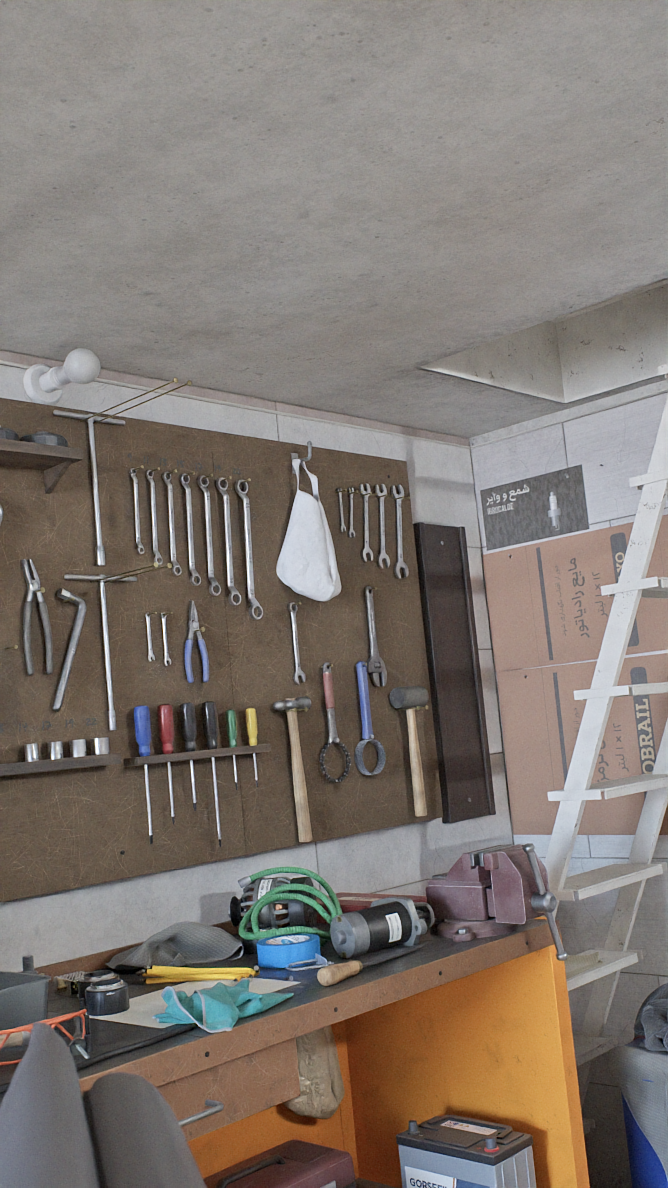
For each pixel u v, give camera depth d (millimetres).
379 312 2277
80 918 2226
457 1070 2442
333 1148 2343
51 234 1801
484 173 1735
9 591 2176
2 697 2133
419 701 2898
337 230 1885
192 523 2522
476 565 3310
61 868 2170
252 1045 1686
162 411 2556
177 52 1359
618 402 3043
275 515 2708
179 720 2419
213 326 2267
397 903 2162
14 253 1856
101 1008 1821
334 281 2098
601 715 2497
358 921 2089
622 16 1371
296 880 2341
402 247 1976
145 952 2131
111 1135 631
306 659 2713
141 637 2380
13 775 2127
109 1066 1528
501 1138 2215
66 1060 704
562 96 1537
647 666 2964
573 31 1392
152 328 2247
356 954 2084
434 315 2323
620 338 2996
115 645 2331
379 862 2844
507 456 3280
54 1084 625
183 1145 650
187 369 2513
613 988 2916
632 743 2990
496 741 3258
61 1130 550
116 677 2321
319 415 2922
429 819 2946
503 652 3268
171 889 2388
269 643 2635
